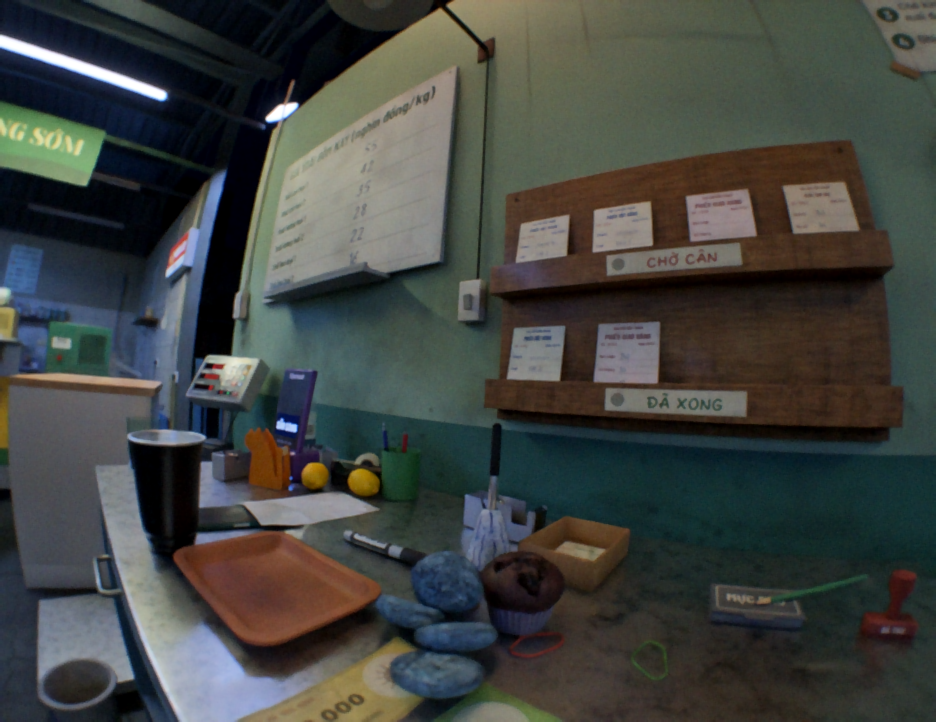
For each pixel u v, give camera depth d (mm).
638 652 255
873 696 128
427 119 908
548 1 734
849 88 365
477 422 753
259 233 1530
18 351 1568
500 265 688
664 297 552
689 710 177
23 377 968
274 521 494
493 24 836
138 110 3609
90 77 2842
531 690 219
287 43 2318
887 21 295
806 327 422
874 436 349
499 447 457
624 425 573
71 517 1053
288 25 3052
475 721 187
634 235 574
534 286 643
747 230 465
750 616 259
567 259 610
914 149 311
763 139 466
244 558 379
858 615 224
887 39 304
